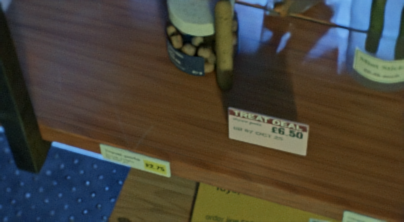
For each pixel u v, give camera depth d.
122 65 1.097
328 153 1.034
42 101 1.076
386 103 1.062
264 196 1.032
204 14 1.021
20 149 1.058
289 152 1.036
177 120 1.059
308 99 1.068
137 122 1.060
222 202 1.360
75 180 2.057
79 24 1.126
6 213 2.024
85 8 1.137
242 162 1.032
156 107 1.068
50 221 2.013
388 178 1.018
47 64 1.100
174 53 1.065
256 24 1.119
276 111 1.061
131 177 1.394
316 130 1.048
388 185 1.014
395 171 1.022
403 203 1.003
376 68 1.033
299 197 1.012
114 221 1.361
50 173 2.067
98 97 1.077
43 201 2.035
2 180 2.062
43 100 1.077
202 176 1.039
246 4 1.135
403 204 1.003
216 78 1.084
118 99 1.075
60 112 1.069
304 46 1.102
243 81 1.081
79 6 1.139
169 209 1.368
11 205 2.033
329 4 1.130
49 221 2.013
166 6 1.135
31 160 1.070
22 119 1.010
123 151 1.044
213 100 1.071
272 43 1.105
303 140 0.999
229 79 1.056
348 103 1.064
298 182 1.019
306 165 1.028
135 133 1.053
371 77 1.049
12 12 1.137
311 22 1.118
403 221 0.994
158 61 1.098
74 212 2.021
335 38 1.106
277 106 1.064
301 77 1.082
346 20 1.118
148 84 1.083
